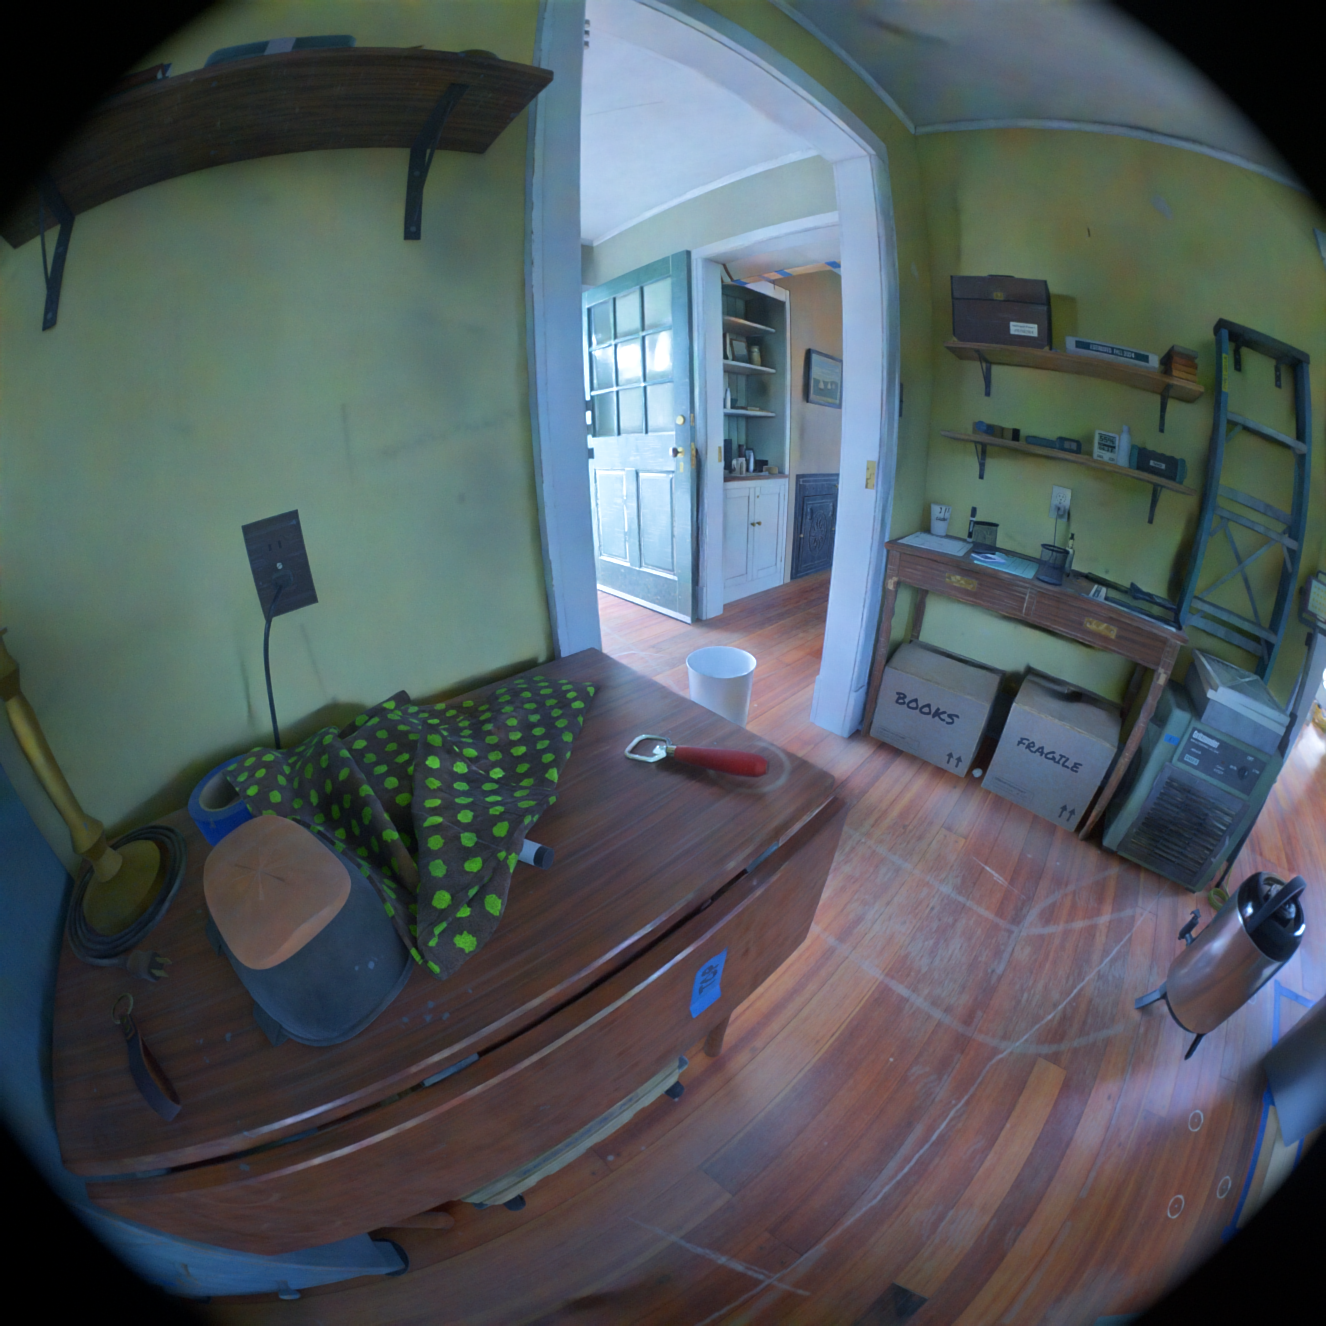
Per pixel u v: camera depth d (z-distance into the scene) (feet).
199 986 0.597
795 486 10.210
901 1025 2.446
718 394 7.355
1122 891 2.876
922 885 3.529
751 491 9.269
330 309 1.145
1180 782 2.575
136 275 0.506
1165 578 3.157
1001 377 3.872
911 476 4.768
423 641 1.929
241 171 0.559
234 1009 0.588
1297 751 3.409
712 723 1.649
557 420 1.923
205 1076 0.413
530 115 1.114
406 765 1.280
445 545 1.855
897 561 4.490
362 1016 0.658
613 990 0.867
